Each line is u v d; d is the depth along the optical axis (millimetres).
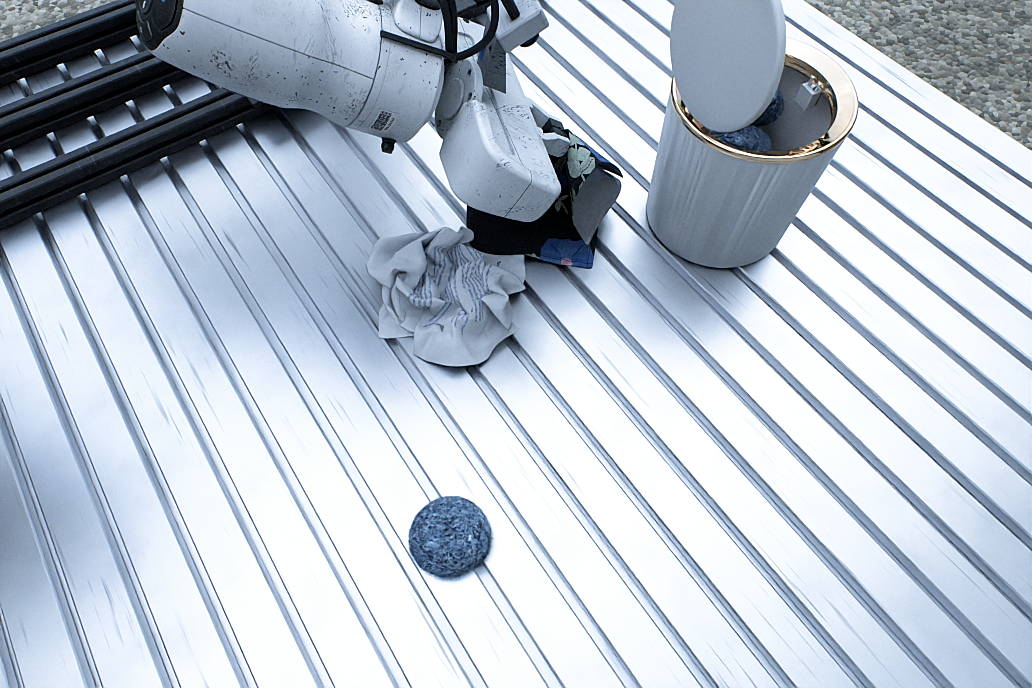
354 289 651
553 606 496
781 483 538
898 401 571
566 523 525
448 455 554
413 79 445
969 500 529
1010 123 1748
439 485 542
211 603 513
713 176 536
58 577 524
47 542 538
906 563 513
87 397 586
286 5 392
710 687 479
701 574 510
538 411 572
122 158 696
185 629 493
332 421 571
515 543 518
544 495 536
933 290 633
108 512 549
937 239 654
